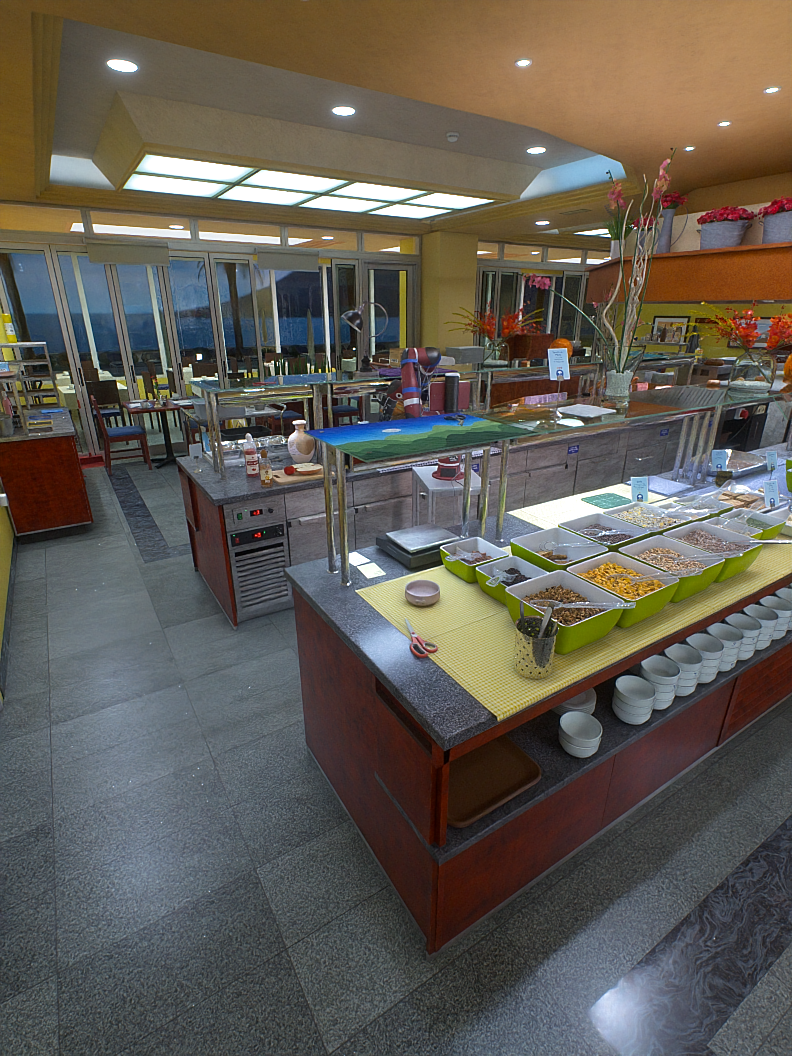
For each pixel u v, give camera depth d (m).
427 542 2.070
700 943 1.660
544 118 3.232
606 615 1.539
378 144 4.993
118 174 5.312
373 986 1.554
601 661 1.512
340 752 1.987
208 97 4.001
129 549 4.381
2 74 2.628
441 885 1.498
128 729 2.505
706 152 3.932
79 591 3.729
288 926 1.705
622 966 1.602
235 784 2.215
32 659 3.005
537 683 1.426
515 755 1.706
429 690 1.402
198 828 2.027
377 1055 1.410
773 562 2.109
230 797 2.156
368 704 1.655
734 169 4.410
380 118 4.441
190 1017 1.486
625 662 1.655
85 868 1.882
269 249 7.131
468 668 1.486
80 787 2.201
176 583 3.838
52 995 1.534
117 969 1.594
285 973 1.585
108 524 4.890
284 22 2.151
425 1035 1.449
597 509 2.668
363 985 1.556
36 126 3.484
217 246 6.838
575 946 1.652
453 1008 1.505
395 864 1.736
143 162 4.740
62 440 4.365
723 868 1.882
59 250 6.024
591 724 1.762
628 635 1.637
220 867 1.885
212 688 2.775
